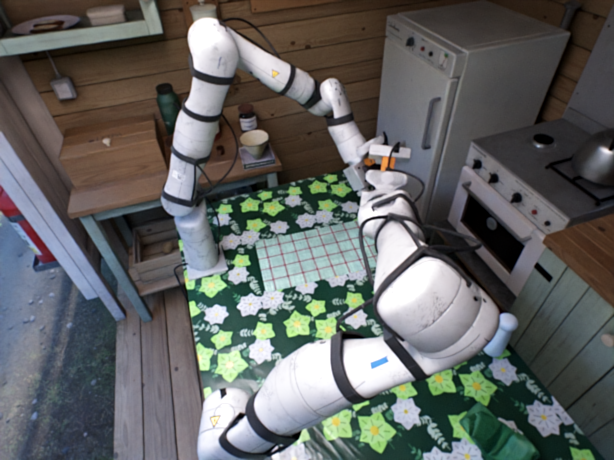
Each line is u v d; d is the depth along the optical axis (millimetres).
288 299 1150
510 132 1577
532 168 1396
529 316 1353
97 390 1766
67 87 1516
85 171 1510
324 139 2144
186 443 1590
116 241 2128
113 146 1491
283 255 1275
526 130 1584
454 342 356
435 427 880
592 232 1164
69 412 1699
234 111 1862
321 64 1852
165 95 1594
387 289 378
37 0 1344
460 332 353
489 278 1615
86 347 1927
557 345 1262
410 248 406
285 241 1321
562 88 1661
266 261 1259
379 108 2038
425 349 373
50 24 1303
